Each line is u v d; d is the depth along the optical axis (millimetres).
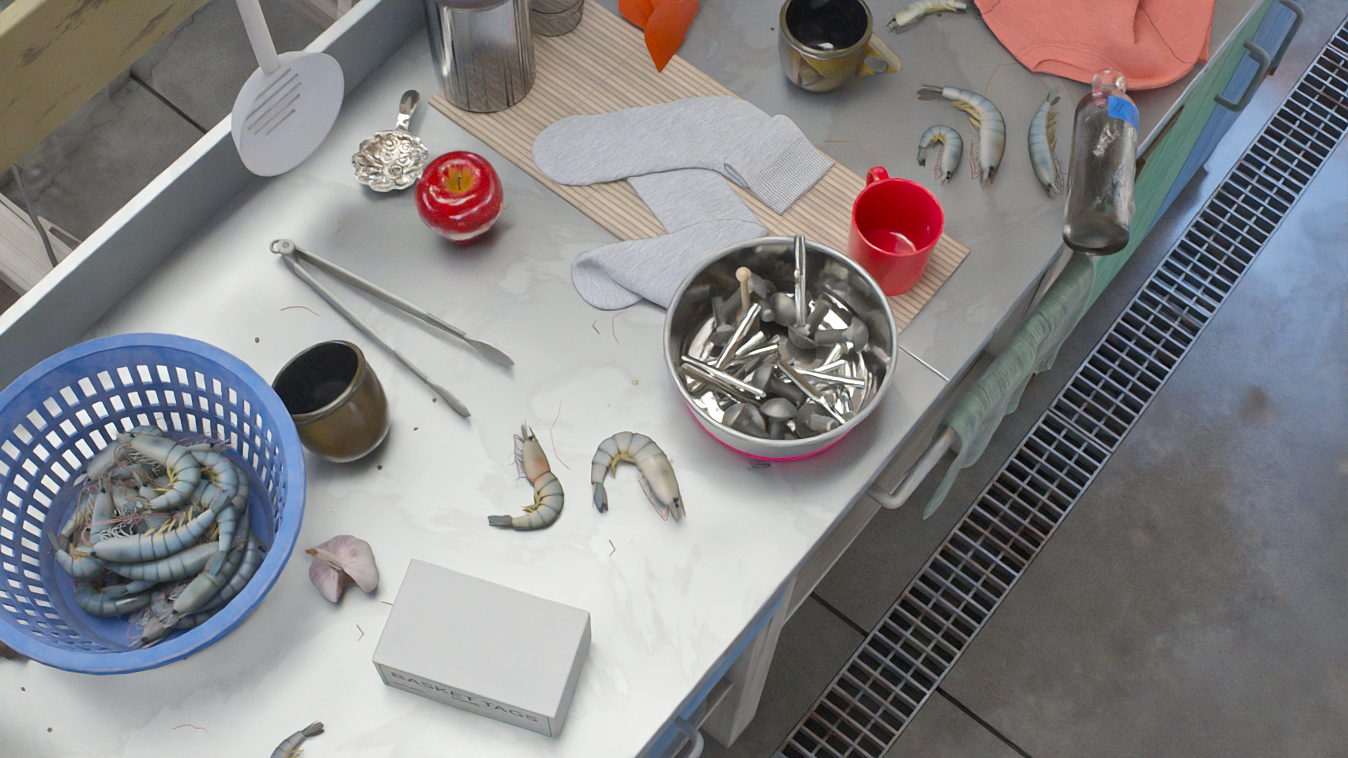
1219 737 2111
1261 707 2130
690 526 1332
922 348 1411
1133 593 2203
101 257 1360
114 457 1260
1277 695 2138
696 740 1350
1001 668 2152
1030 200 1483
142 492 1254
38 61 1142
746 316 1359
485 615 1222
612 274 1414
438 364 1397
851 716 2220
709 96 1526
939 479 2277
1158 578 2213
